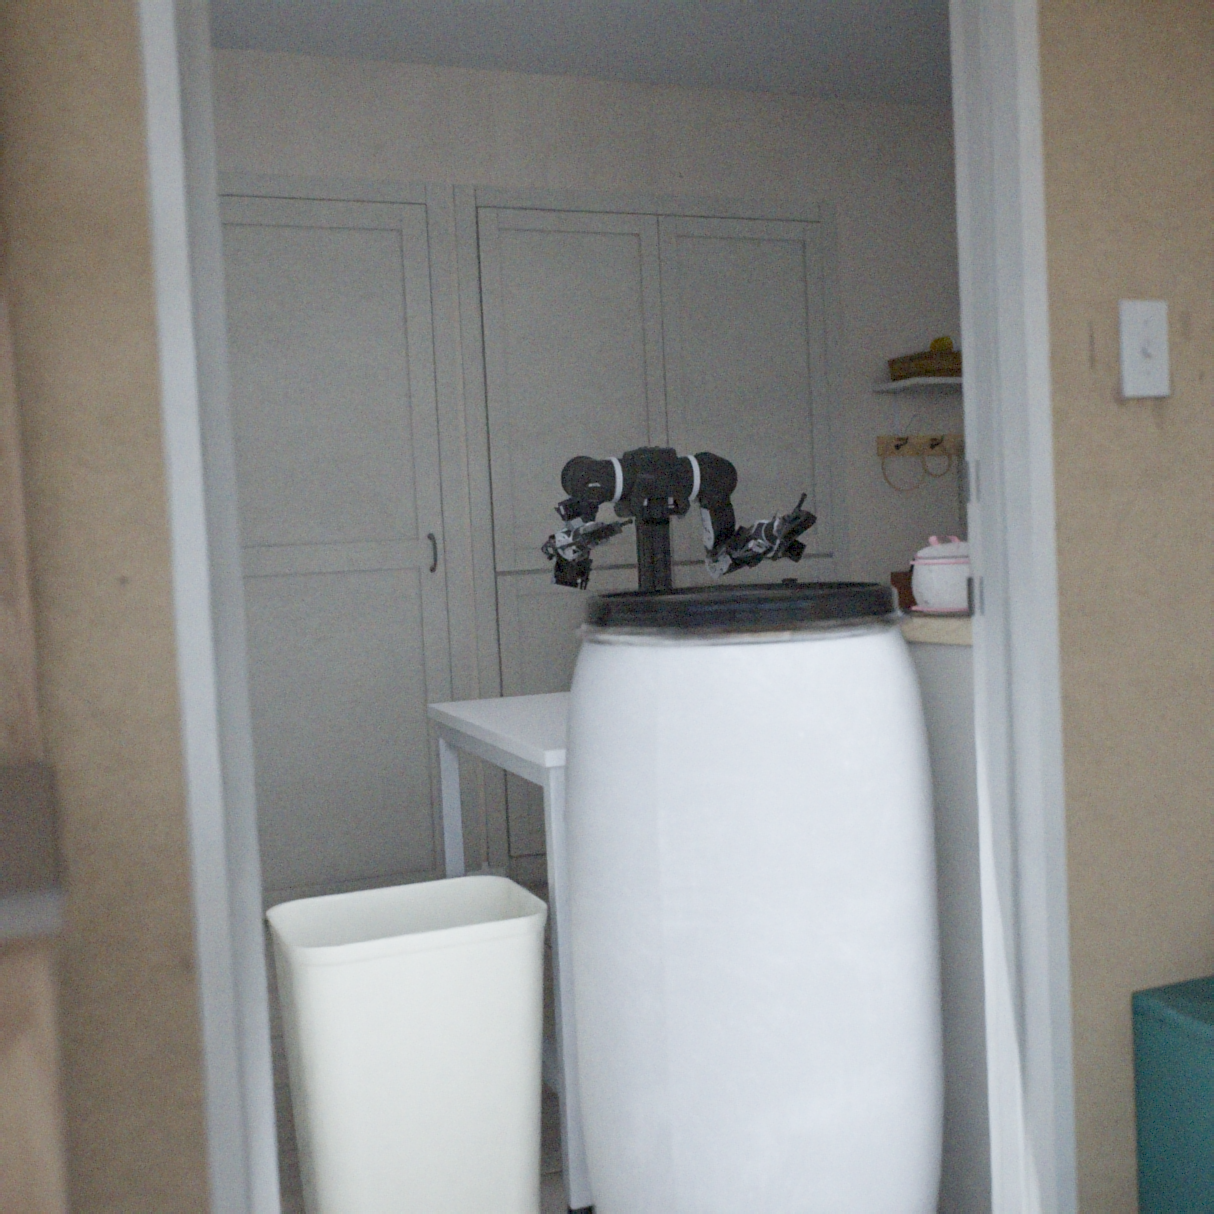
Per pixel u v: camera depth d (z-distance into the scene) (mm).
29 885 726
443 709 2702
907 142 4734
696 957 1713
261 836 3974
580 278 4293
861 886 1720
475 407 4180
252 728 3958
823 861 1700
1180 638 1711
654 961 1741
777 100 4546
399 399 4092
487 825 4225
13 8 1208
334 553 4024
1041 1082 1671
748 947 1697
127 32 1243
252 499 3942
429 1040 2004
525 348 4233
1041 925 1653
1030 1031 1684
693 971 1715
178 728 1274
